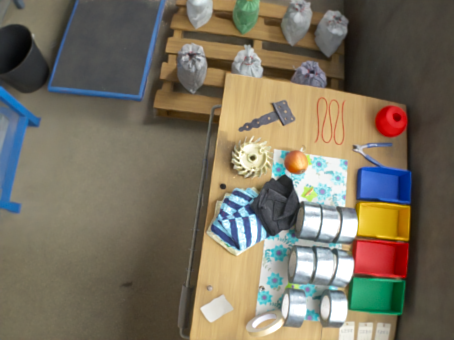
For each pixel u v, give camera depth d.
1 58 1.853
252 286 1.118
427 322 0.963
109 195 1.902
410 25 1.295
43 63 1.910
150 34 1.919
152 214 1.893
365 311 1.052
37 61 1.817
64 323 1.754
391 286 1.130
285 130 1.226
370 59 1.708
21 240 1.829
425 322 0.974
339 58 2.129
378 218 1.175
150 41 1.910
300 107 1.245
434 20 1.110
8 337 1.716
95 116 1.986
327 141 1.225
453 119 0.987
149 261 1.843
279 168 1.197
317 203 1.095
